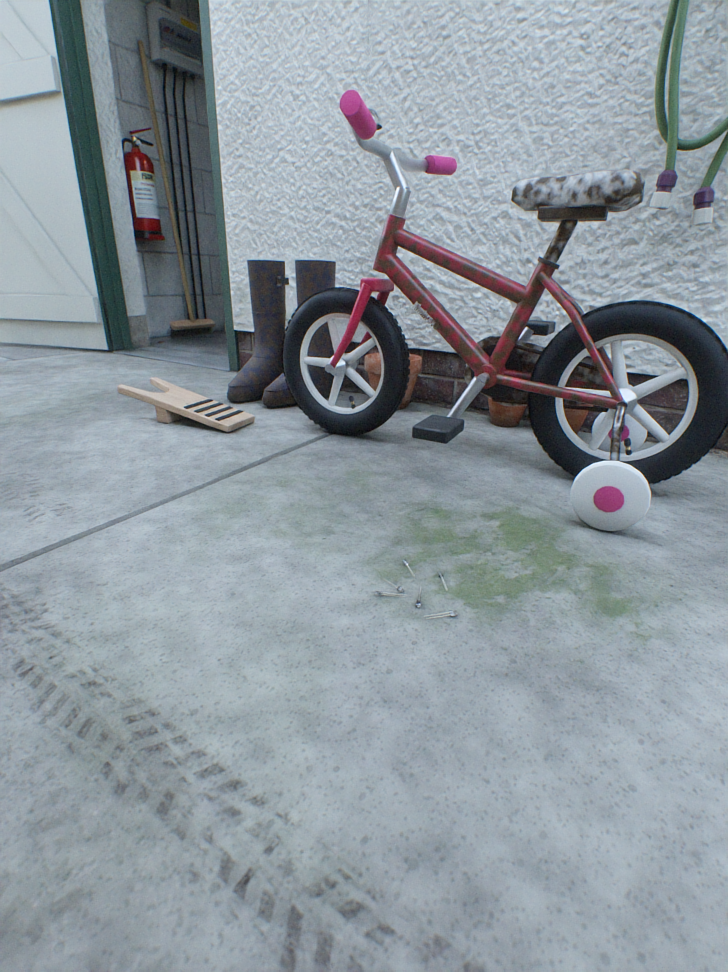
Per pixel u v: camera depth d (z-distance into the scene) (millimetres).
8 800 303
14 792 308
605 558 603
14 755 332
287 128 1297
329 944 241
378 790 320
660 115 832
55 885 260
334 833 293
